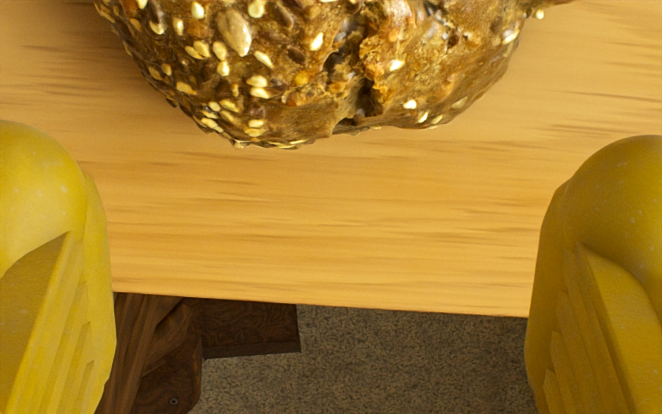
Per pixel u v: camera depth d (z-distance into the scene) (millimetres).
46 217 121
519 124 296
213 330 1093
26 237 119
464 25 251
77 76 283
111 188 299
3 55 280
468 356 1292
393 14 239
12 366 105
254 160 297
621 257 120
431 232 310
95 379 134
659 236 119
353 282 317
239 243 309
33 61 281
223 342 1100
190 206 303
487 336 1279
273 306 1083
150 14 241
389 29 239
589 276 119
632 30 284
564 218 126
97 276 130
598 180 123
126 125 291
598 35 284
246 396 1305
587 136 298
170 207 303
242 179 300
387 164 300
